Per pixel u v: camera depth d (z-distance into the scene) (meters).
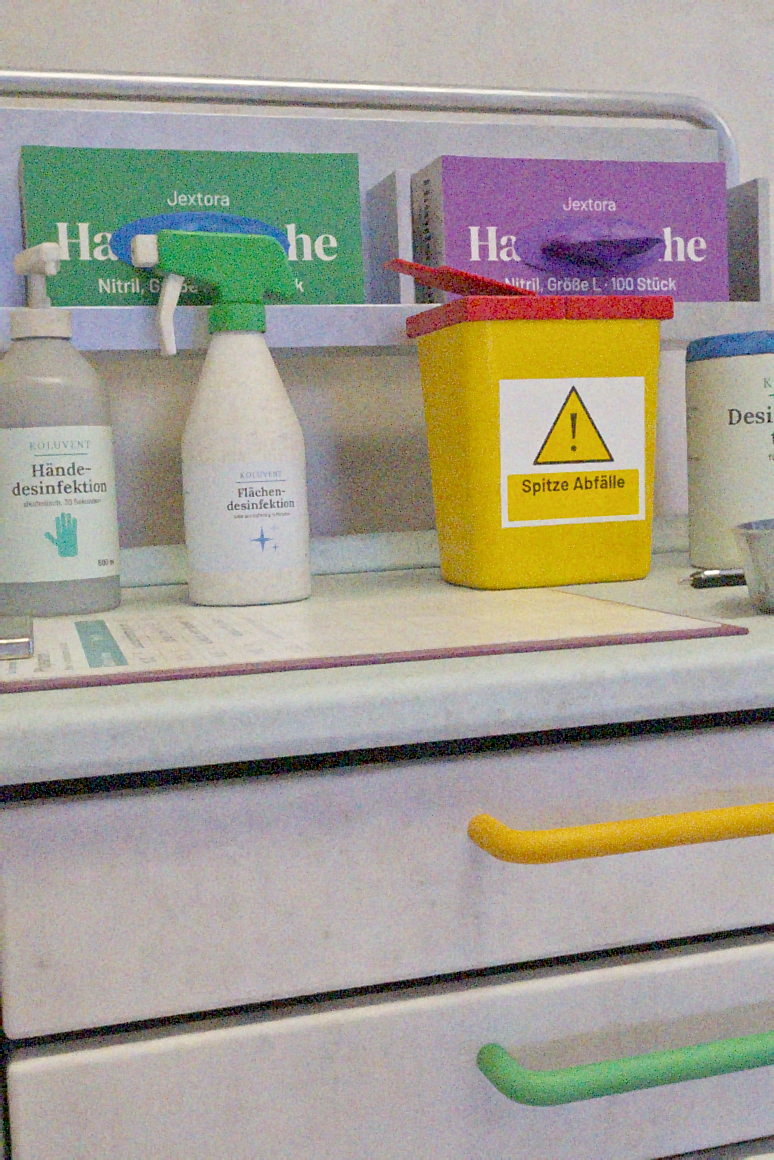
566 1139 0.532
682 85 1.215
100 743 0.458
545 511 0.811
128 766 0.463
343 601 0.745
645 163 0.959
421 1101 0.514
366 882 0.502
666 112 1.042
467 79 1.155
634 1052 0.538
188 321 0.869
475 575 0.818
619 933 0.533
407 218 0.909
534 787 0.518
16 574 0.768
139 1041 0.486
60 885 0.470
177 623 0.669
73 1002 0.474
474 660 0.525
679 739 0.537
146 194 0.863
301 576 0.799
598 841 0.486
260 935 0.492
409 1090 0.512
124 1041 0.486
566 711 0.506
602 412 0.815
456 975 0.620
